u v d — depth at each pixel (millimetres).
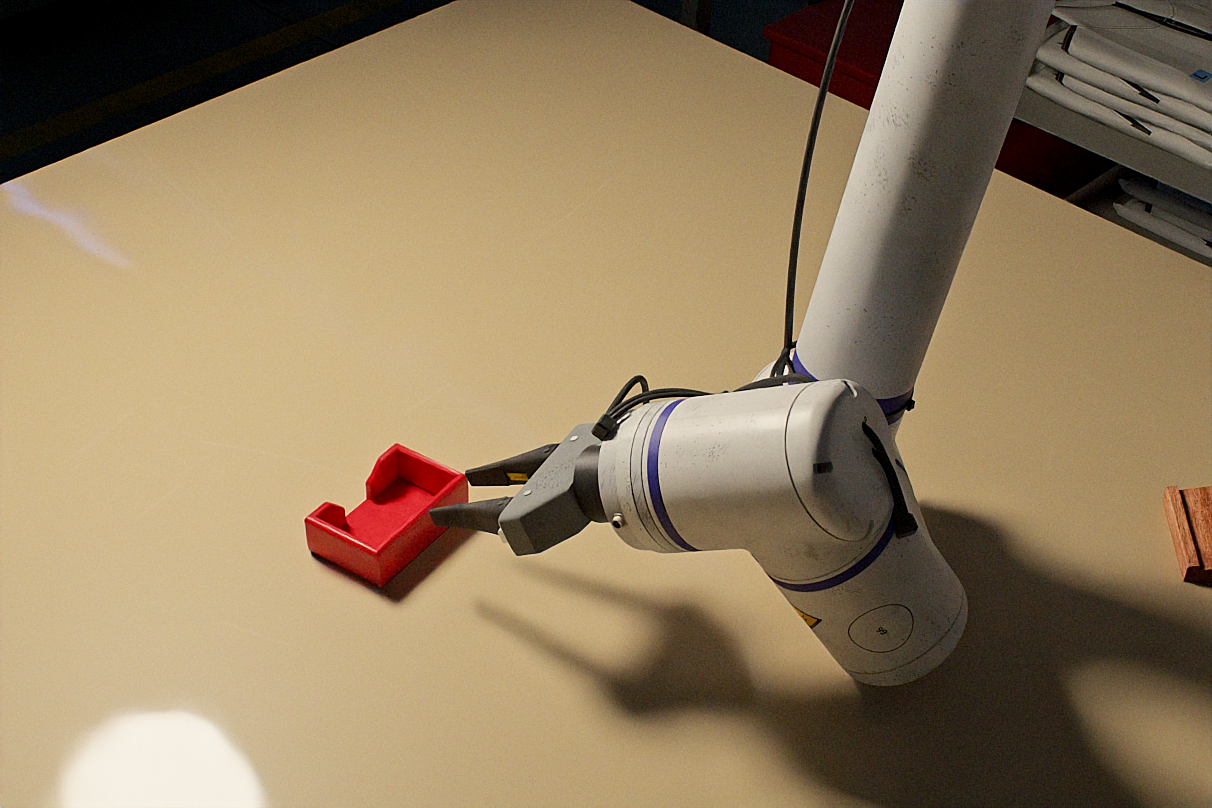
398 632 1293
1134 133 2345
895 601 1175
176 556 1349
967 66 1091
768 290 1635
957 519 1400
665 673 1268
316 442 1455
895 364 1226
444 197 1745
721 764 1205
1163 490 1432
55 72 3436
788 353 1279
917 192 1145
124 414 1478
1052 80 2424
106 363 1530
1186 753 1222
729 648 1288
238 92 1895
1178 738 1232
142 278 1628
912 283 1185
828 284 1217
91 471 1422
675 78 1939
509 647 1284
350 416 1482
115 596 1315
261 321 1581
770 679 1266
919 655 1205
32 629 1288
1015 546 1378
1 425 1463
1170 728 1239
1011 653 1290
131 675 1256
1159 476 1445
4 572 1332
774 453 1100
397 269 1648
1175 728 1239
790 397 1117
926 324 1216
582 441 1268
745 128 1860
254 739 1213
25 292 1607
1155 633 1309
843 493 1096
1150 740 1230
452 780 1190
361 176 1771
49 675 1254
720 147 1829
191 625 1294
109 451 1441
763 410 1120
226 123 1845
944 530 1390
